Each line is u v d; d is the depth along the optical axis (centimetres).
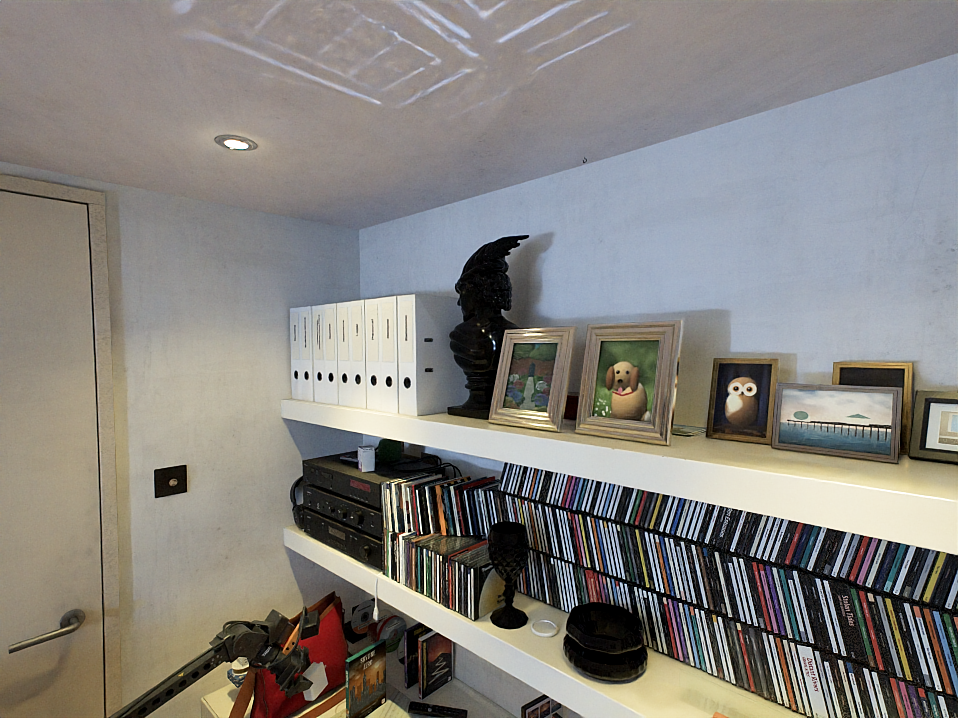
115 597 144.6
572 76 87.4
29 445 130.9
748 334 105.2
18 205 128.5
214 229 162.0
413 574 132.5
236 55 80.8
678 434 102.3
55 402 134.3
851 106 92.7
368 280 197.1
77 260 136.8
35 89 92.0
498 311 129.9
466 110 99.4
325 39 76.5
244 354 169.5
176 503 156.2
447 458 169.7
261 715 149.9
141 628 150.7
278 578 180.0
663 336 95.5
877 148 90.4
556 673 100.7
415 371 132.9
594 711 95.1
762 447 90.5
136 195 147.0
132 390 147.3
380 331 142.5
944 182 84.8
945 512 61.0
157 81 88.7
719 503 78.3
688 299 113.3
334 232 192.4
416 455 180.9
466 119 103.4
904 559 78.4
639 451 87.6
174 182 142.4
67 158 124.9
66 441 136.1
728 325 107.8
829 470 74.3
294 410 172.0
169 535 155.1
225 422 165.7
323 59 81.8
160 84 89.7
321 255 188.8
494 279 127.1
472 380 130.1
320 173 135.0
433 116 101.9
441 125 106.1
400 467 160.8
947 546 61.1
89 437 139.5
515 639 110.8
